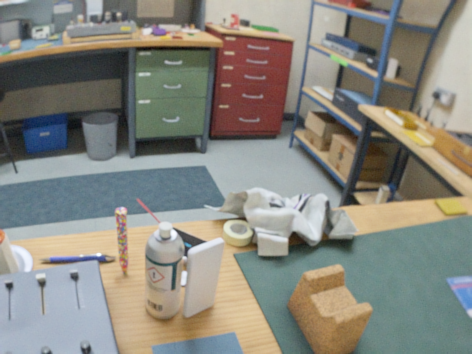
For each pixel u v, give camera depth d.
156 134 2.619
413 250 0.694
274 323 0.545
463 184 1.183
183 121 2.598
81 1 2.386
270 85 2.768
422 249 0.698
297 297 0.536
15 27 2.223
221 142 3.009
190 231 0.713
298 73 3.227
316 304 0.490
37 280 0.512
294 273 0.630
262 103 2.861
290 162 2.819
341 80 2.660
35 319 0.466
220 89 2.714
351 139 2.396
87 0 2.180
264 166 2.732
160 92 2.418
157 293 0.515
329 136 2.570
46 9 2.352
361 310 0.456
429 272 0.640
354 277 0.626
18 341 0.436
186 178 2.520
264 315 0.558
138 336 0.524
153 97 2.431
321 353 0.481
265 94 2.812
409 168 2.120
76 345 0.441
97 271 0.543
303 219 0.684
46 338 0.445
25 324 0.458
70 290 0.511
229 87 2.717
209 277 0.521
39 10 2.340
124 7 2.507
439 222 0.790
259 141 3.080
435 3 1.629
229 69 2.617
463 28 1.517
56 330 0.456
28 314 0.472
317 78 3.034
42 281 0.516
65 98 2.941
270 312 0.562
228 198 0.708
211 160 2.752
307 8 2.772
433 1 1.637
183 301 0.579
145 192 2.365
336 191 2.531
